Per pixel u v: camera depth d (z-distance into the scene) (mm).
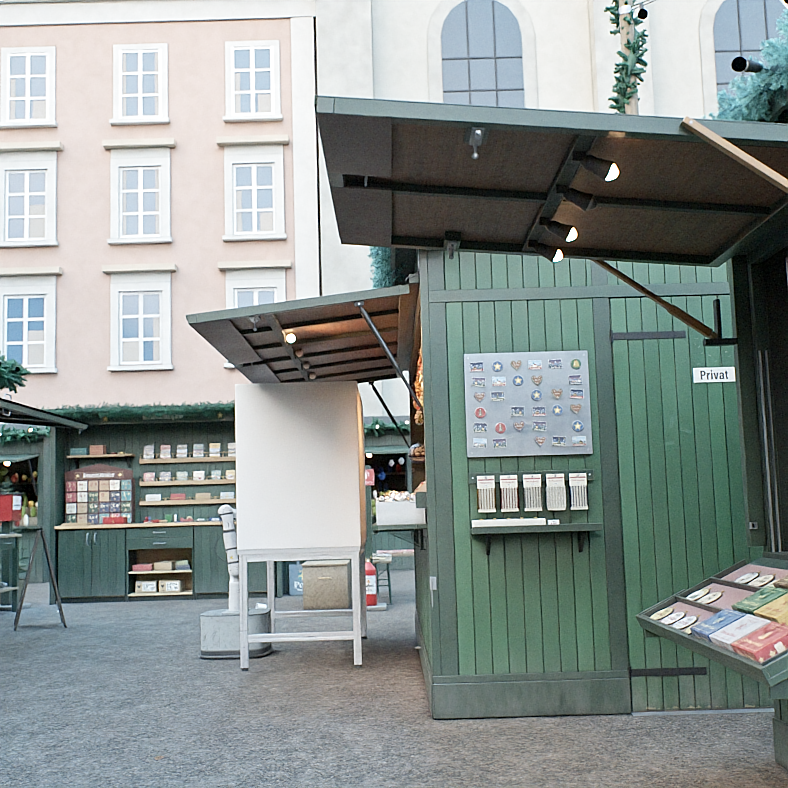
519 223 3761
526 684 4921
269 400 6818
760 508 3983
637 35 8430
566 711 4907
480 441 5044
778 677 2573
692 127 2702
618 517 5020
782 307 4079
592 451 5044
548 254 3857
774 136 2730
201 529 12587
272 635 6665
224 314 5241
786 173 3067
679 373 5101
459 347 5115
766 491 3960
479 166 3177
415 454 8270
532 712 4907
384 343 5240
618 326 5126
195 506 13136
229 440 13230
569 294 5139
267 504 6742
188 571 12570
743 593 3487
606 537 5009
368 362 7671
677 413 5080
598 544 5009
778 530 3929
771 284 4089
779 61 2980
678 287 5143
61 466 13007
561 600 4980
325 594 10759
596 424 5074
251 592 12563
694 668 4939
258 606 10784
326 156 3070
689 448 5060
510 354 5096
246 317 5278
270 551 6715
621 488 5037
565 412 5065
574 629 4965
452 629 4960
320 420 6803
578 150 2914
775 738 3909
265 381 7647
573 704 4911
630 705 4911
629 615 4970
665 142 2883
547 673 4934
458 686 4920
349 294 5253
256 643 7239
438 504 5026
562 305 5141
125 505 12936
